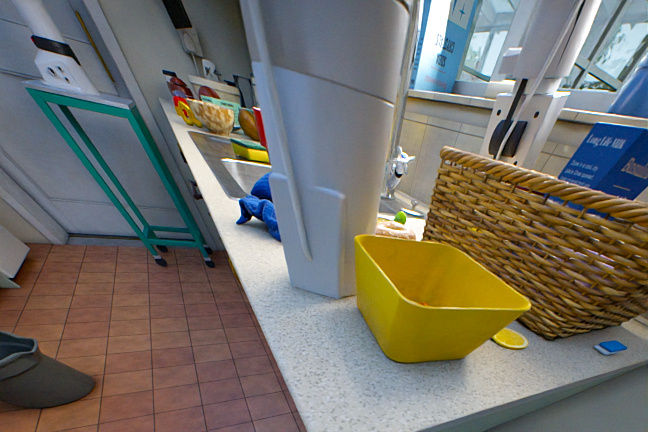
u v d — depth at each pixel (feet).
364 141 0.451
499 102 1.022
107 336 3.921
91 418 3.020
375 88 0.396
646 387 1.267
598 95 1.299
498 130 1.064
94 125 4.507
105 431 2.950
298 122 0.417
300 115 0.408
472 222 0.857
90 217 5.605
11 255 4.287
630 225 0.541
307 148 0.446
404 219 1.413
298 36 0.337
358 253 0.562
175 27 3.440
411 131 1.883
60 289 4.433
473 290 0.634
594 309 0.691
